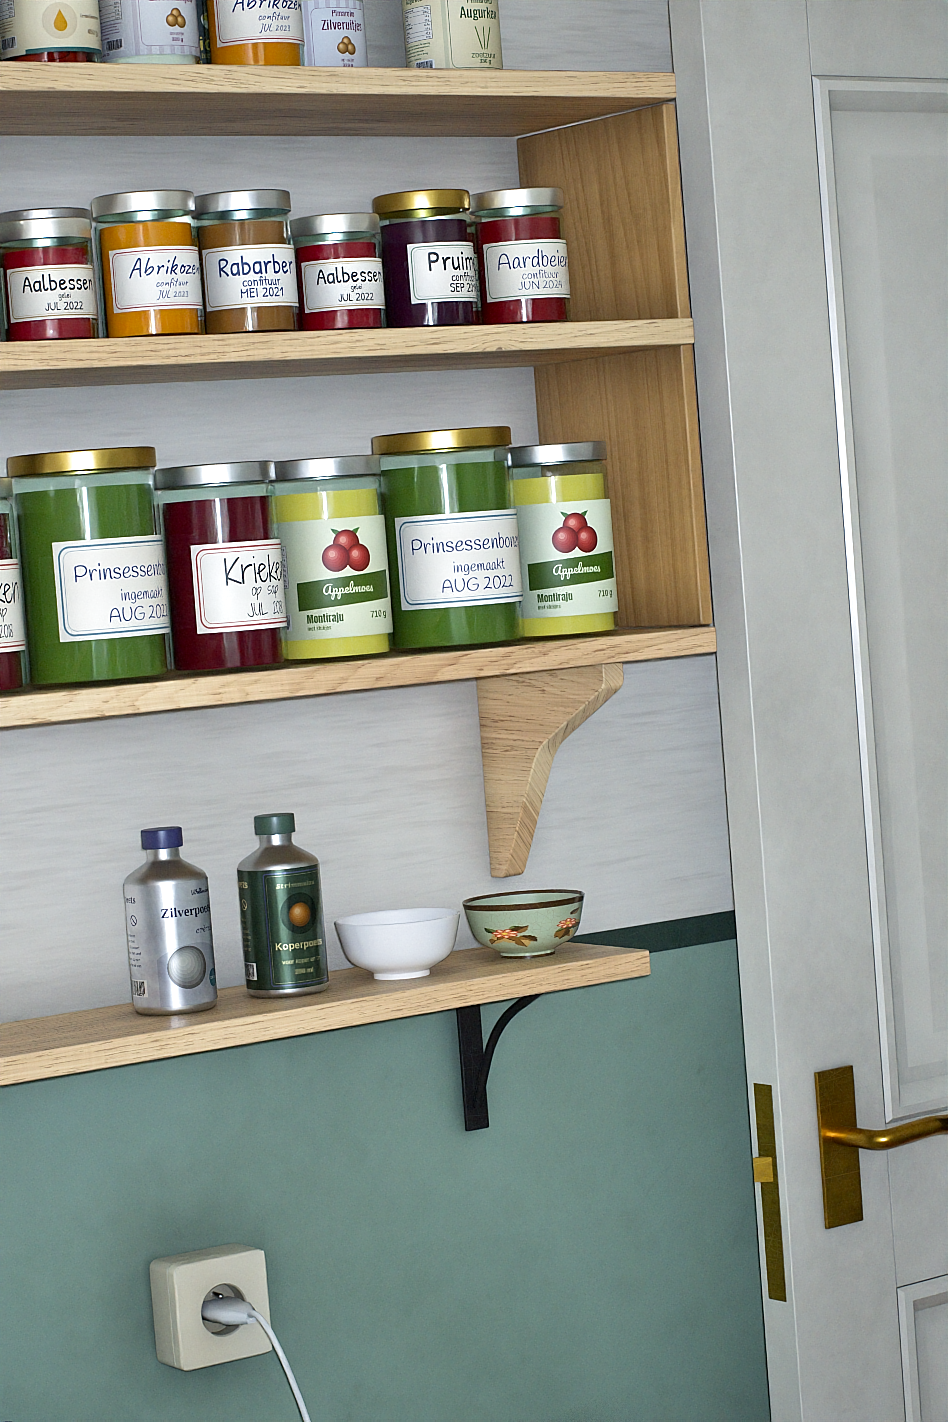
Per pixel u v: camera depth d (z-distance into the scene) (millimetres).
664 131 2641
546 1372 2822
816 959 2783
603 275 2722
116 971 2593
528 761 2730
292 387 2682
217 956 2643
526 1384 2810
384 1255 2731
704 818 2916
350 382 2712
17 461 2374
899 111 2855
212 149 2640
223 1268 2590
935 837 2871
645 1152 2880
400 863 2740
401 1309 2740
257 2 2440
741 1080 2940
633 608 2730
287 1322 2679
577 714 2674
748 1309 2944
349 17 2611
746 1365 2943
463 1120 2775
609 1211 2859
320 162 2696
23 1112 2548
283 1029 2479
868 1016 2817
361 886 2718
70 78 2323
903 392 2850
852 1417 2806
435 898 2759
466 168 2776
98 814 2584
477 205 2588
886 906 2828
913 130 2866
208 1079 2639
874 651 2837
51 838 2561
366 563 2491
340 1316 2707
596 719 2851
